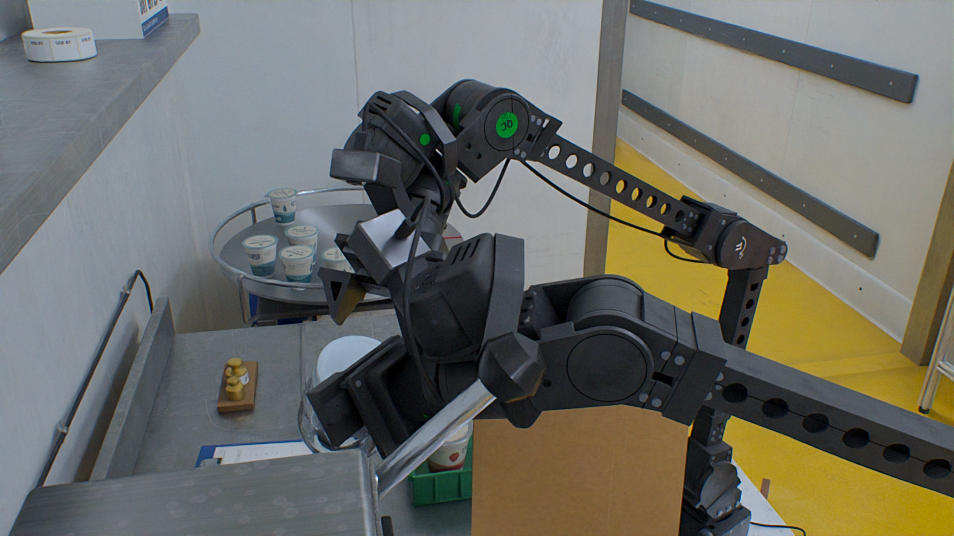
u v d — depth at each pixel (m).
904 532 2.136
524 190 2.289
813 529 2.145
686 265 3.730
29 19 1.021
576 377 0.472
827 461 2.409
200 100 1.999
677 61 4.842
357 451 0.400
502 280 0.477
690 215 0.910
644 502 0.726
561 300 0.530
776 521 1.269
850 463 2.401
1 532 0.820
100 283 1.238
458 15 2.039
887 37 3.050
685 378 0.471
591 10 2.104
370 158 0.594
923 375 2.859
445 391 0.525
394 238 0.545
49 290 1.014
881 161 3.138
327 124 2.091
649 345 0.467
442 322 0.490
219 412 1.216
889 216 3.118
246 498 0.367
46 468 0.923
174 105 1.971
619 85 2.208
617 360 0.462
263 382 1.295
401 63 2.062
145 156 1.620
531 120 0.722
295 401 1.245
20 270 0.926
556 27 2.105
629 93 5.580
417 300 0.486
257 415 1.210
